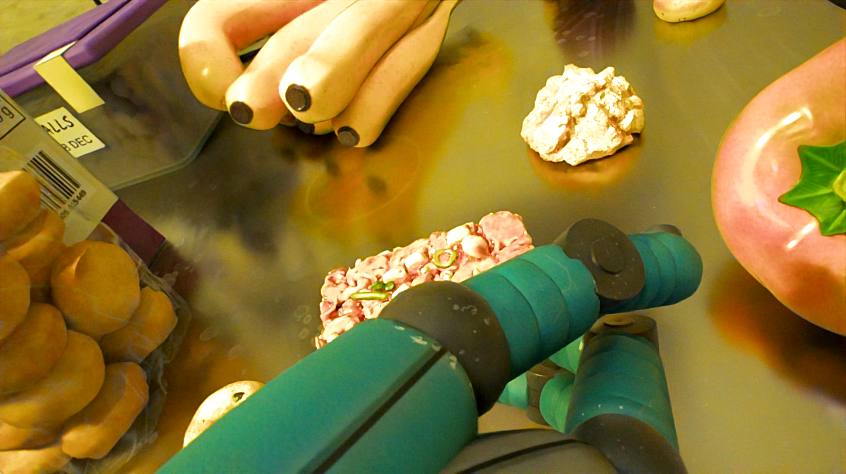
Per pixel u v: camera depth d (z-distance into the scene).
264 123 0.277
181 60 0.296
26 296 0.176
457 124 0.276
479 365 0.055
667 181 0.190
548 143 0.213
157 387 0.217
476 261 0.181
